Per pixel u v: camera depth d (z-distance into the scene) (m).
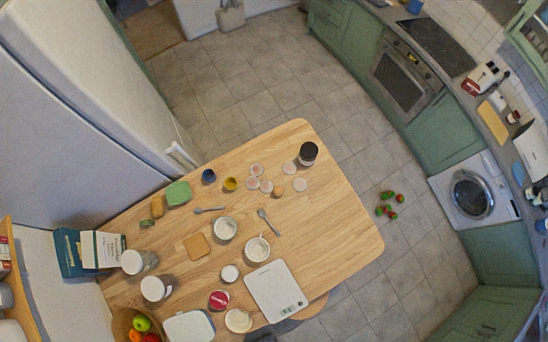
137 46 2.364
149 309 0.735
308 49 2.288
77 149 0.436
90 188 0.596
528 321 0.639
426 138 1.613
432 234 1.719
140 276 0.775
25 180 0.353
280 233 0.845
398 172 1.883
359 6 1.430
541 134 0.831
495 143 0.991
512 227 1.018
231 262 0.810
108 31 0.563
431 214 1.772
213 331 0.674
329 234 0.846
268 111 2.034
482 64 0.955
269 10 2.499
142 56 2.294
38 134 0.308
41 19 0.175
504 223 1.105
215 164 0.921
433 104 1.325
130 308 0.681
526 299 0.817
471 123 1.120
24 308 0.231
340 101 2.083
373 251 0.826
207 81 2.140
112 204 0.767
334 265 0.811
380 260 1.664
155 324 0.647
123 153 0.577
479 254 1.434
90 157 0.493
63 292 0.518
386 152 1.937
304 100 2.076
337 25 1.815
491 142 0.995
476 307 1.255
